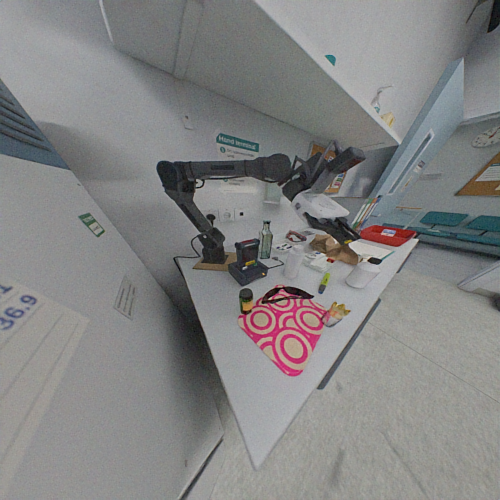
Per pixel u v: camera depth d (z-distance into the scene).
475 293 1.351
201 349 0.842
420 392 0.673
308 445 0.528
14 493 0.072
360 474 0.475
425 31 0.669
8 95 0.196
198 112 0.374
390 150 1.205
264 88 0.350
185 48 0.249
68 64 0.244
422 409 0.620
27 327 0.106
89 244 0.227
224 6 0.195
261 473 0.475
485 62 0.955
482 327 1.007
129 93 0.296
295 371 0.210
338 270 0.489
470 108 1.052
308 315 0.306
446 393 0.671
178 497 0.177
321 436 0.548
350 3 0.431
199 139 0.408
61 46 0.232
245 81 0.328
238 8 0.197
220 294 0.368
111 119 0.301
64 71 0.245
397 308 1.162
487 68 0.957
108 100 0.286
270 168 0.276
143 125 0.332
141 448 0.155
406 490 0.451
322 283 0.397
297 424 0.575
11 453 0.076
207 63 0.283
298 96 0.377
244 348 0.243
